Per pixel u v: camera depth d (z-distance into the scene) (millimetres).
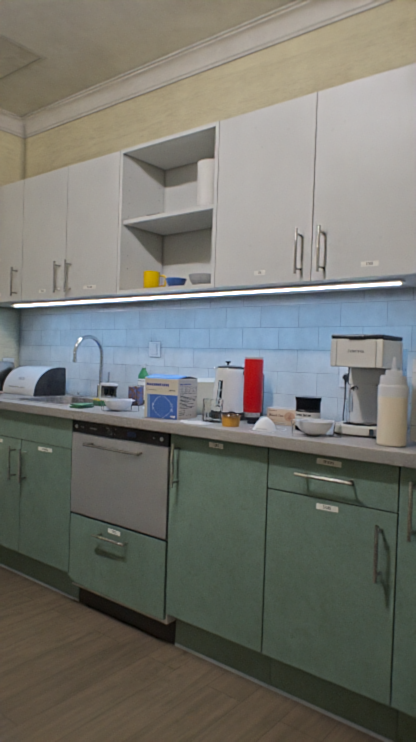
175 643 2291
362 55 2344
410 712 1638
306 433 1923
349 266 2025
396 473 1665
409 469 1642
